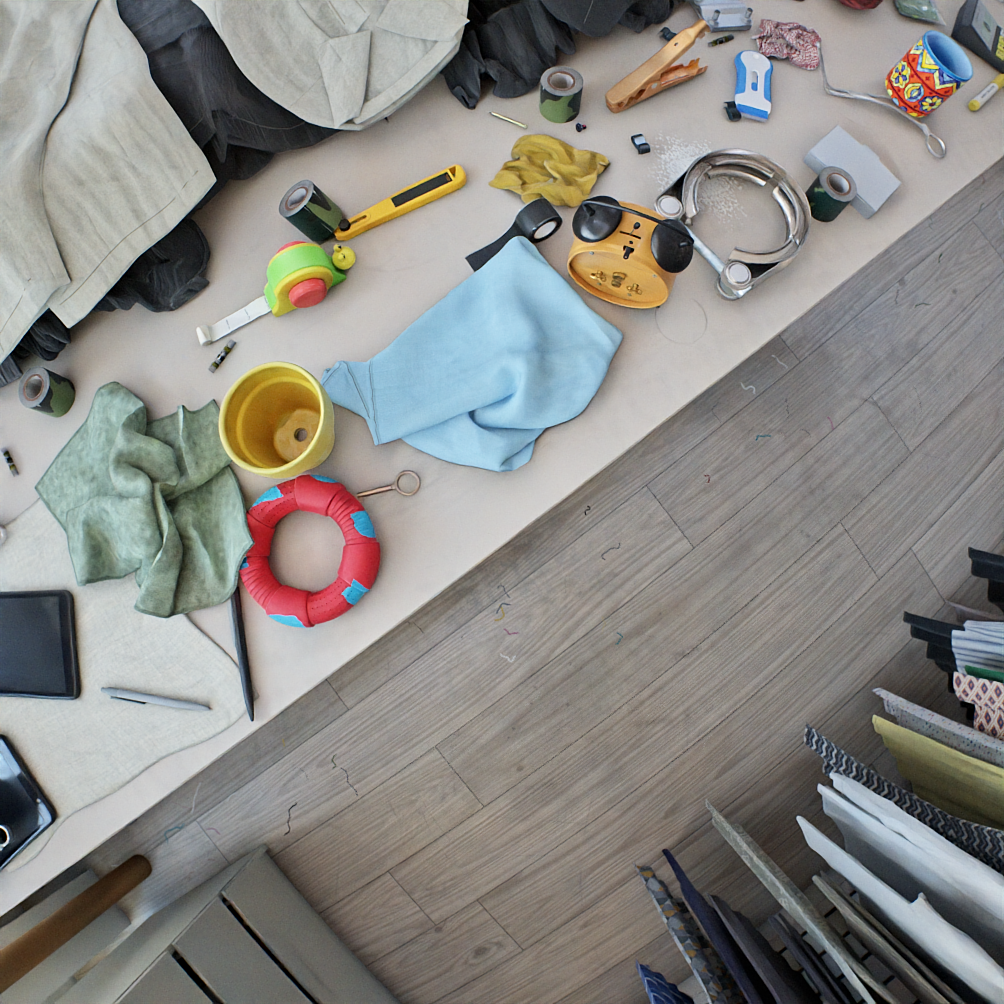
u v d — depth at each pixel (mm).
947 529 1468
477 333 641
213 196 624
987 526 1470
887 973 951
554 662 1430
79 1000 805
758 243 667
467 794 1395
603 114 684
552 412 623
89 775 596
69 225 518
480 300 652
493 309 633
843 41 707
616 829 1387
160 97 508
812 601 1447
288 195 618
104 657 611
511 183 663
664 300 598
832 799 962
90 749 599
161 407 642
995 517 1472
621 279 596
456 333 644
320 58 582
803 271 664
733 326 655
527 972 1343
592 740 1411
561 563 1454
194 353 648
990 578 1255
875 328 1524
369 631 619
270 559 625
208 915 995
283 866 1369
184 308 654
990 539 1466
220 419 542
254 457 570
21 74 507
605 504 1469
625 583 1450
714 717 1417
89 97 497
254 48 550
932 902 736
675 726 1415
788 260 629
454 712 1416
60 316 557
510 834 1385
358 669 1425
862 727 1414
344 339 650
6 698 603
